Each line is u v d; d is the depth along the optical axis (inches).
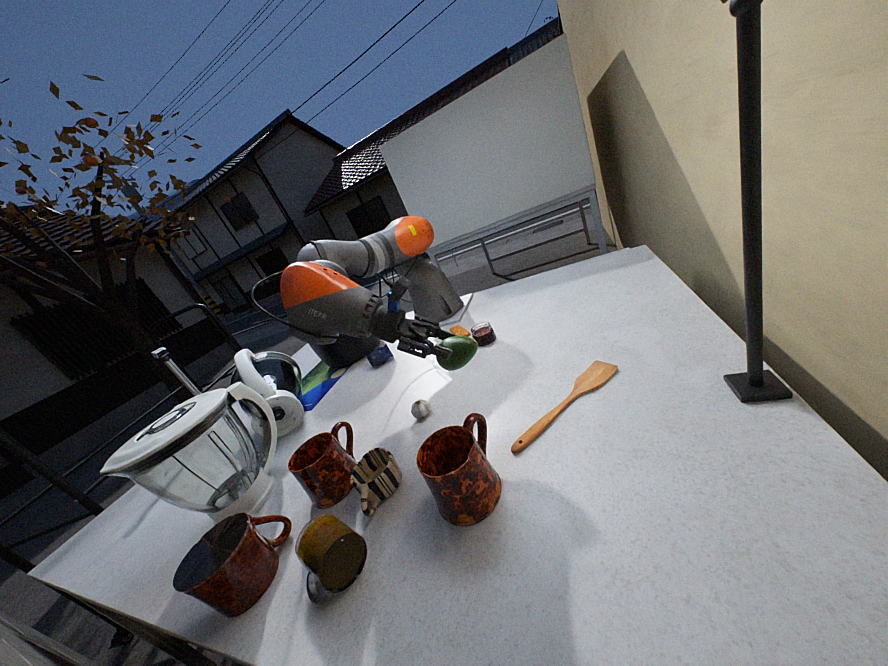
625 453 19.41
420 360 43.02
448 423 28.85
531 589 15.32
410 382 38.69
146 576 27.51
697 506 15.52
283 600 20.19
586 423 22.57
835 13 17.27
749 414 18.42
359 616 17.47
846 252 20.28
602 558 15.25
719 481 16.07
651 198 61.76
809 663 10.49
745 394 19.09
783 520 13.81
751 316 17.47
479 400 29.96
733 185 31.46
